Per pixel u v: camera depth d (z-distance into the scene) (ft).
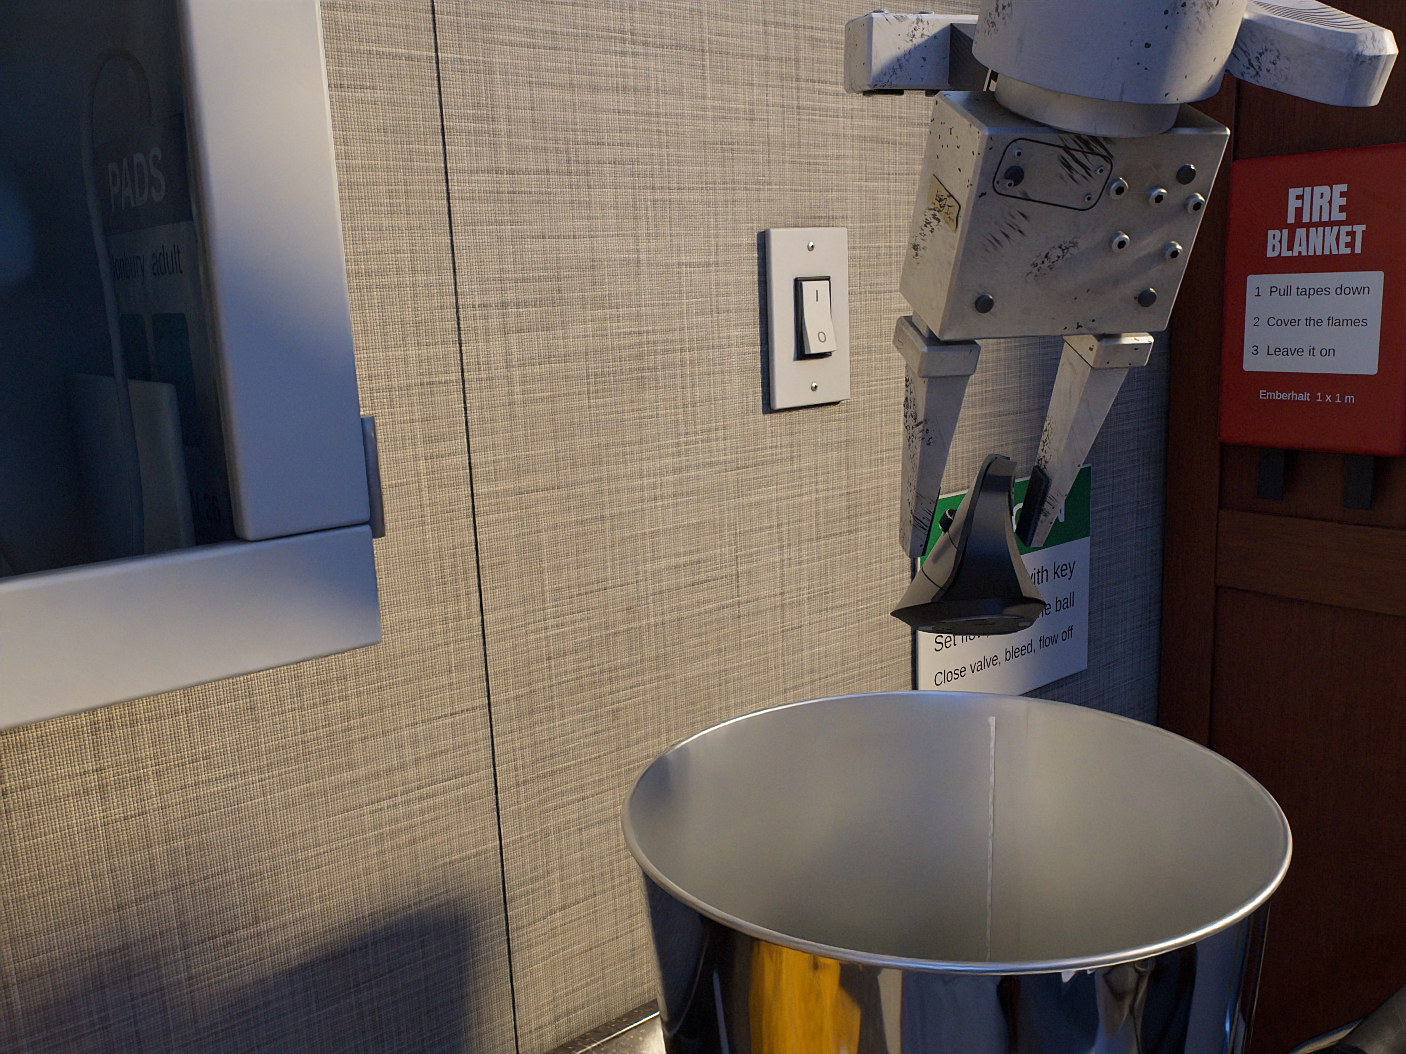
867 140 2.727
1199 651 3.673
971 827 2.154
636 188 2.357
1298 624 3.449
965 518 1.494
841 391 2.741
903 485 1.537
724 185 2.490
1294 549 3.402
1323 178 3.087
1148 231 1.312
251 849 2.046
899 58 1.444
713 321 2.519
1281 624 3.487
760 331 2.602
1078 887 2.065
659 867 1.872
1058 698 3.486
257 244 1.318
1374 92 1.178
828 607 2.844
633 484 2.445
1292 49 1.184
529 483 2.293
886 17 1.428
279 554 1.378
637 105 2.334
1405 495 3.178
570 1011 2.519
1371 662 3.312
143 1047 1.976
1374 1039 2.483
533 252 2.234
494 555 2.260
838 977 1.357
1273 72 1.203
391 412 2.101
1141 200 1.287
